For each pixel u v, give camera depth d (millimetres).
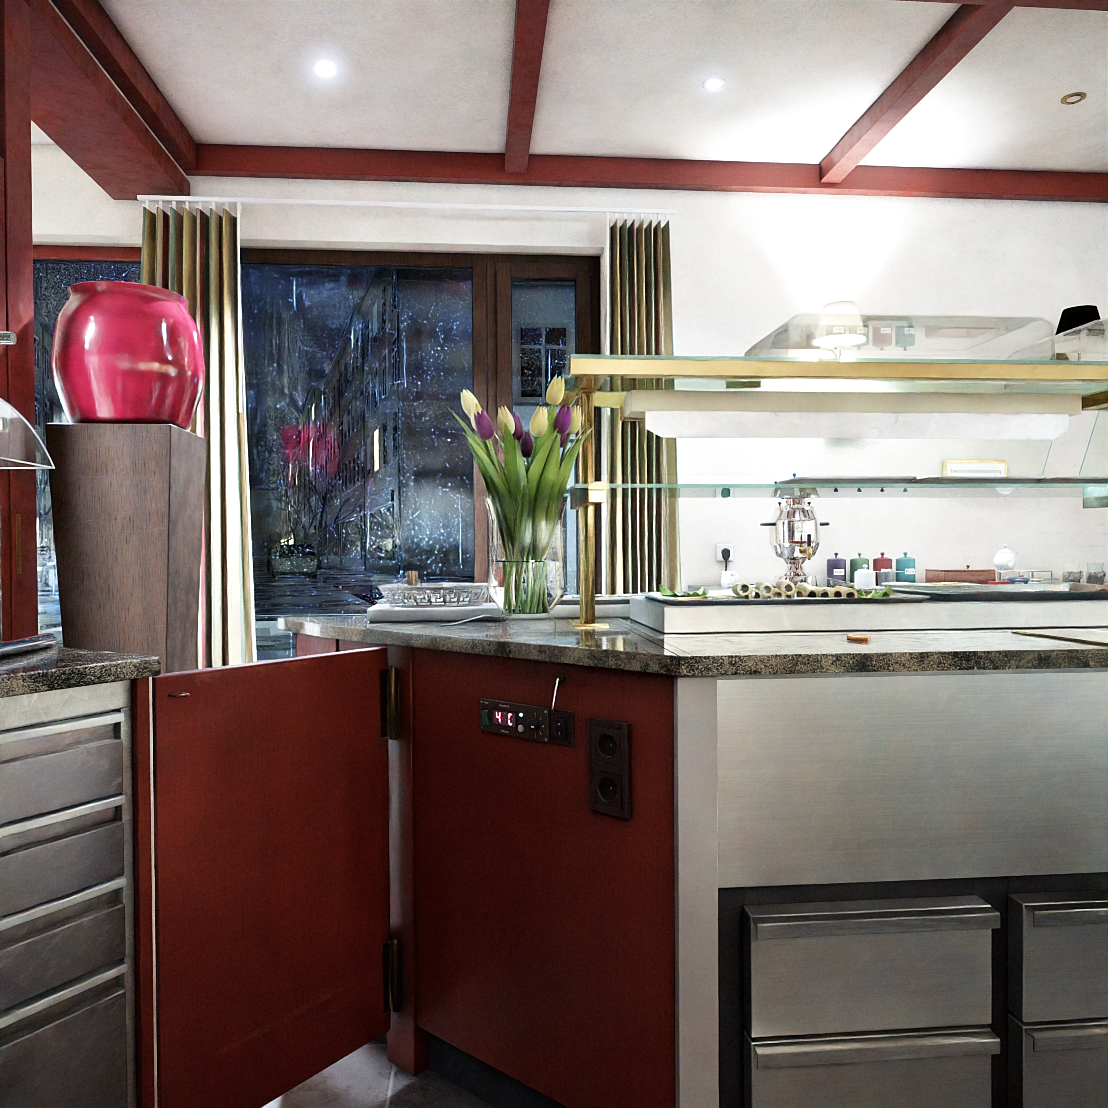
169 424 2655
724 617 1697
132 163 3682
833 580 4009
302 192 4140
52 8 2759
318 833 1658
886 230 4392
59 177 4044
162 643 2688
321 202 4021
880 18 3112
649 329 4151
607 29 3167
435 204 4066
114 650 2677
